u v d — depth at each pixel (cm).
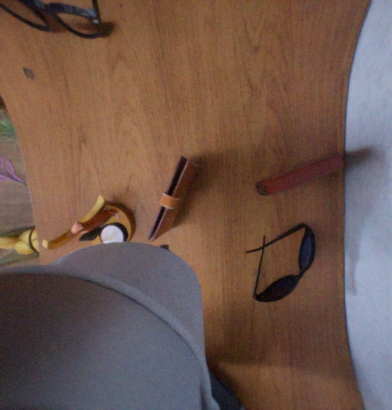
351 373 39.9
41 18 35.8
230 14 34.9
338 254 37.6
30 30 38.5
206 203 38.9
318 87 34.8
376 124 29.1
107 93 38.4
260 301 36.5
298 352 40.5
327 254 37.8
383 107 28.4
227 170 37.9
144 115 38.2
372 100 30.0
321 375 40.5
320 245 37.8
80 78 38.6
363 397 40.4
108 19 37.0
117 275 6.8
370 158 30.1
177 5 35.6
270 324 40.4
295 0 34.0
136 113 38.3
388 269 28.6
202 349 6.1
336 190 36.4
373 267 30.9
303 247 37.4
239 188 38.0
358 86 32.7
